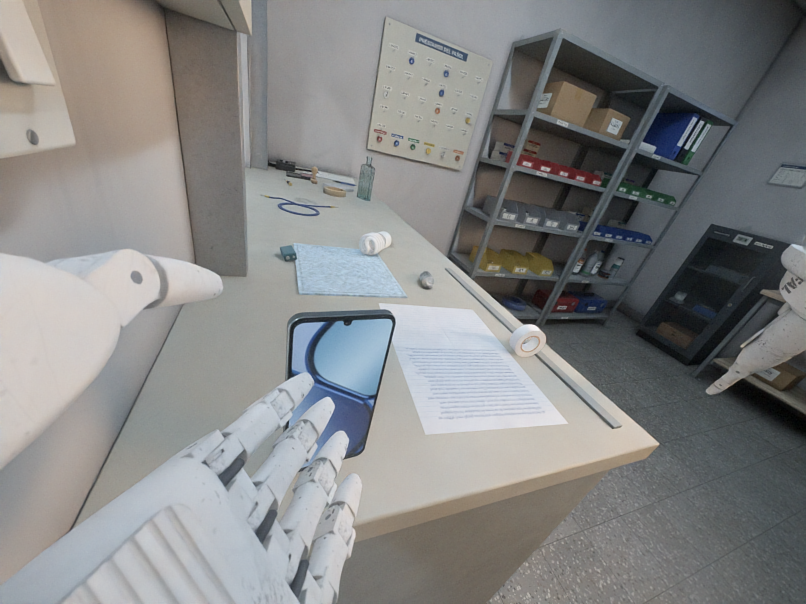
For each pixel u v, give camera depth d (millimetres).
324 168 1974
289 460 120
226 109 423
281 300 514
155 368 336
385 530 270
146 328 325
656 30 2193
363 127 1921
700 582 1201
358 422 270
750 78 2687
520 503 383
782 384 2334
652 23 2158
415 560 369
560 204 2739
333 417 252
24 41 116
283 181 1404
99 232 236
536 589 1060
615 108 2418
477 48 1893
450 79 1919
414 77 1851
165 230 376
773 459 1960
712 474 1726
